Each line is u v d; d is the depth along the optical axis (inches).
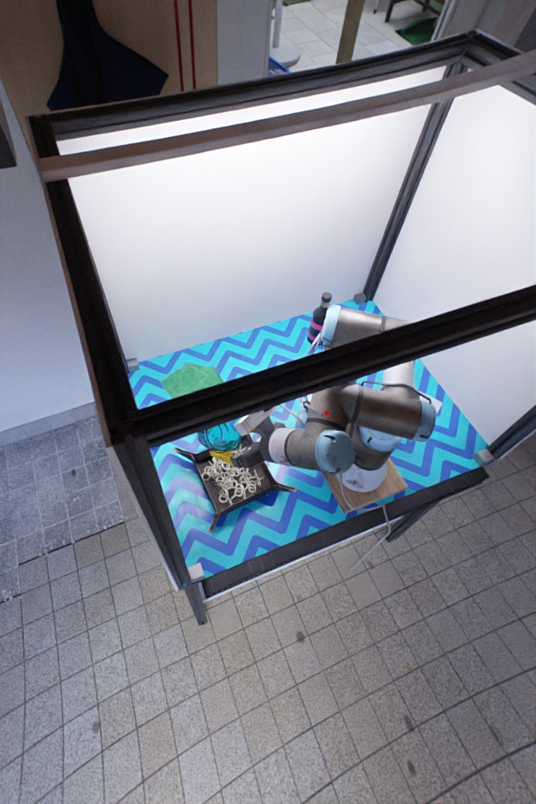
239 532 40.29
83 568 67.78
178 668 60.82
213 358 51.69
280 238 44.39
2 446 79.29
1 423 74.82
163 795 54.87
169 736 57.18
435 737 58.06
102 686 59.79
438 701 59.81
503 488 75.90
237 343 53.05
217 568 38.56
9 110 41.52
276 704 58.88
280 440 28.59
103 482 75.54
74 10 34.31
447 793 56.06
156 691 59.47
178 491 42.40
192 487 42.63
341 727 57.92
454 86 29.75
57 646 62.26
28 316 59.87
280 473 43.55
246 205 39.77
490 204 37.52
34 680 60.29
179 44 40.84
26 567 67.86
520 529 72.12
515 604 66.18
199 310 48.14
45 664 61.16
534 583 67.84
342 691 59.78
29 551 69.21
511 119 34.32
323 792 55.20
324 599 65.72
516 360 39.46
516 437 40.47
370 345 18.19
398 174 43.77
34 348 64.68
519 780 57.30
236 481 42.47
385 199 45.72
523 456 79.33
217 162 35.56
